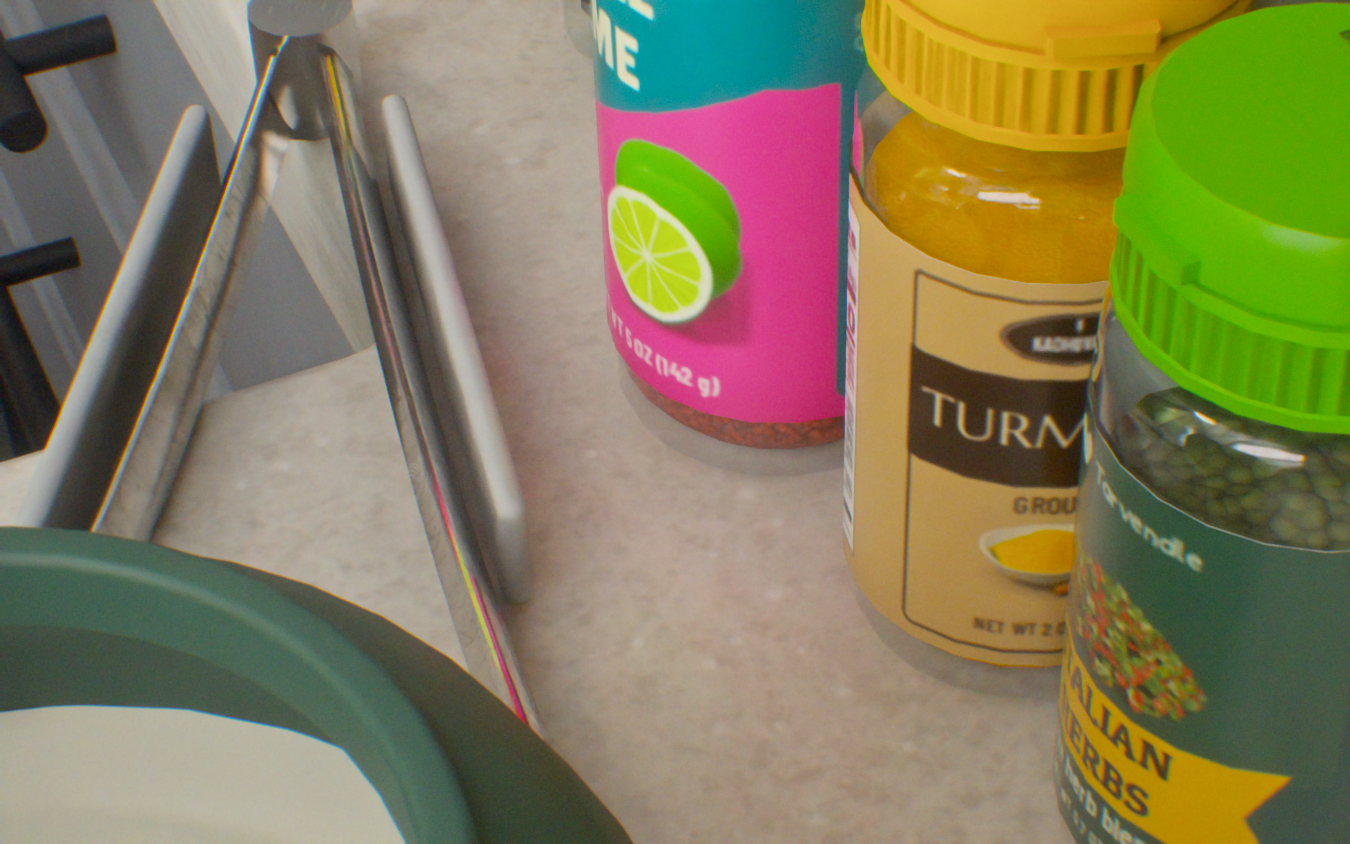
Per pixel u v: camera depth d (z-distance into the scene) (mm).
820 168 366
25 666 243
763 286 378
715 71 357
